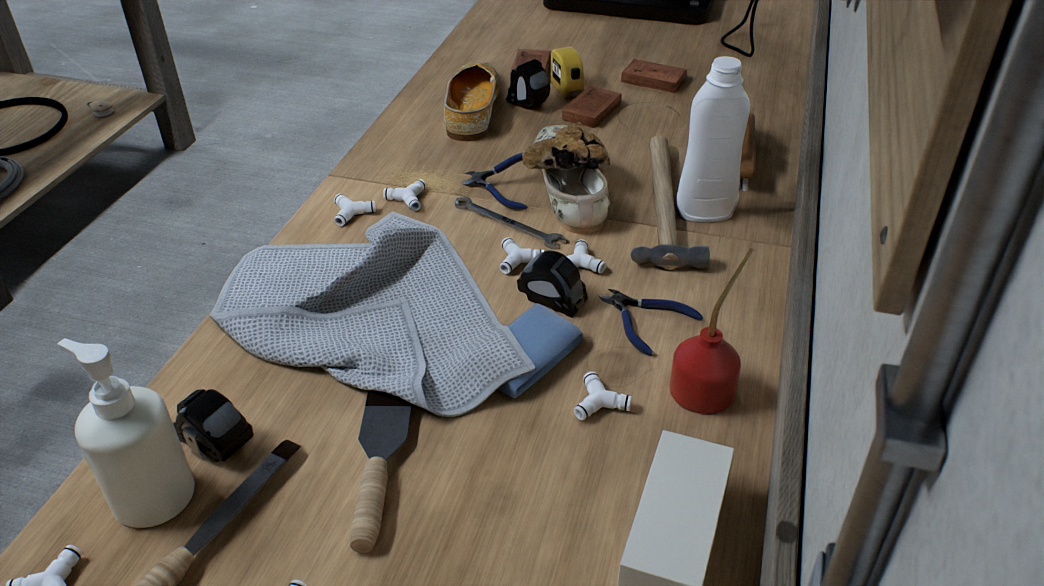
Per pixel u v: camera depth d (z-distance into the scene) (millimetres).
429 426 945
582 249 1158
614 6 1781
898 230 442
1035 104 278
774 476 834
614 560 817
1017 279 311
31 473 2039
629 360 1022
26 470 2045
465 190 1301
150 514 834
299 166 3071
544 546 829
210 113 3371
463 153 1383
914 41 495
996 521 290
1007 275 323
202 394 898
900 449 363
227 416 890
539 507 863
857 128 875
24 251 2698
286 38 3902
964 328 337
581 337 1035
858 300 670
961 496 331
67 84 3078
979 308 332
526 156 1239
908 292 461
